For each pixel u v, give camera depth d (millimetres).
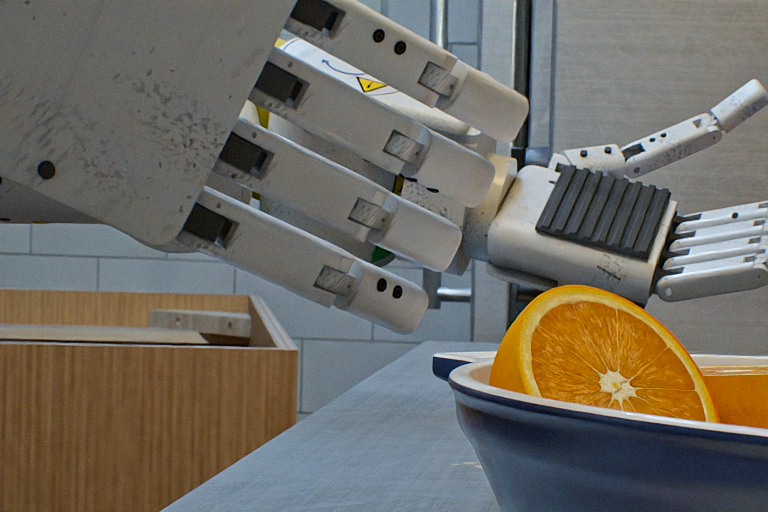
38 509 1720
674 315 1542
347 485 782
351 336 2981
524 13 2199
